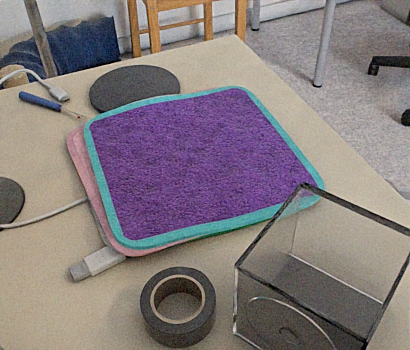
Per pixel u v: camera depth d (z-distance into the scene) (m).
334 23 2.329
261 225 0.367
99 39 1.879
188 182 0.389
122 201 0.373
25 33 1.963
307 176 0.390
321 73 1.873
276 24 2.344
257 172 0.395
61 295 0.327
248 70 0.534
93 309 0.319
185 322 0.288
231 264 0.341
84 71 0.545
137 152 0.420
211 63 0.548
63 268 0.344
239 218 0.360
